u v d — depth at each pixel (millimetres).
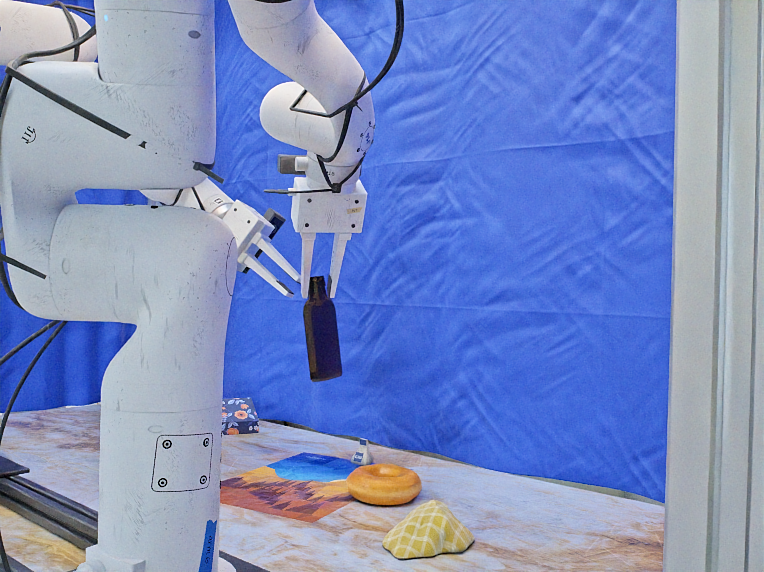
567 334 1068
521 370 1098
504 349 1112
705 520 220
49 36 909
